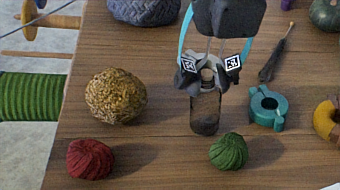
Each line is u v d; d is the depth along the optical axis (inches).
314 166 26.04
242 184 24.55
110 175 23.80
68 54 34.81
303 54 32.43
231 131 26.83
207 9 18.24
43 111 31.03
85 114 26.14
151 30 31.68
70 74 27.97
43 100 30.83
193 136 26.21
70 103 26.50
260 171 25.27
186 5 34.11
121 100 24.42
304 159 26.26
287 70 31.07
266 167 25.50
